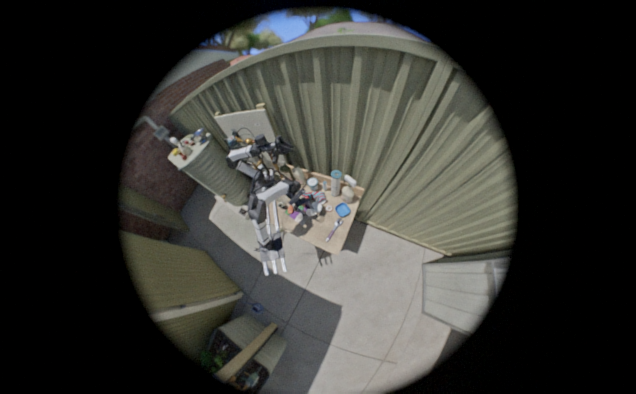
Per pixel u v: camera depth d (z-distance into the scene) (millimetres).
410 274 1309
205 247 1789
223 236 1851
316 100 544
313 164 1103
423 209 847
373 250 1535
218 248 1761
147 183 1301
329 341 1070
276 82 497
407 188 797
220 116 800
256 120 735
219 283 1201
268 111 720
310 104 578
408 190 808
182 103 784
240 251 1712
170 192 1878
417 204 873
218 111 848
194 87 1365
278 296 1395
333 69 363
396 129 495
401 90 314
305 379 798
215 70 1495
